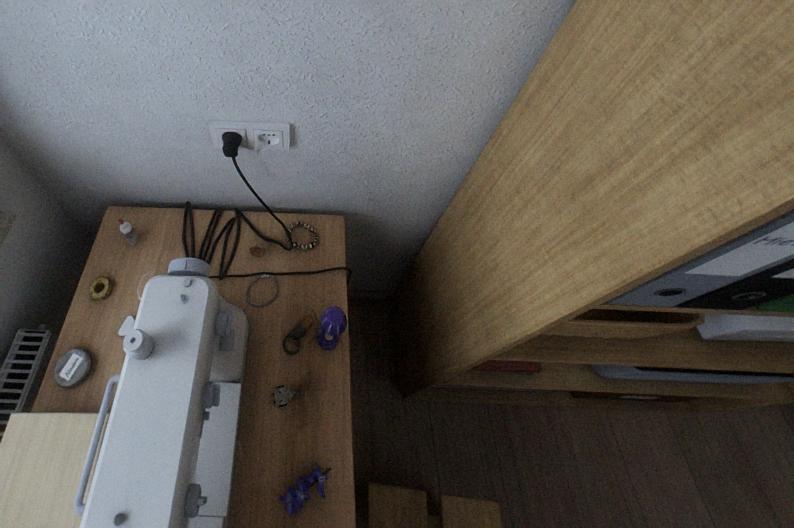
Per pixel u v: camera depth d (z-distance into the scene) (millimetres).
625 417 1337
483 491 1217
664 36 397
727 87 336
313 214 1005
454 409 1343
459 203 893
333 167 892
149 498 483
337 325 701
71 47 652
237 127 779
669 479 1241
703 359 769
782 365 765
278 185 960
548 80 583
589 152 494
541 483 1230
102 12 597
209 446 649
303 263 927
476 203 806
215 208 1062
